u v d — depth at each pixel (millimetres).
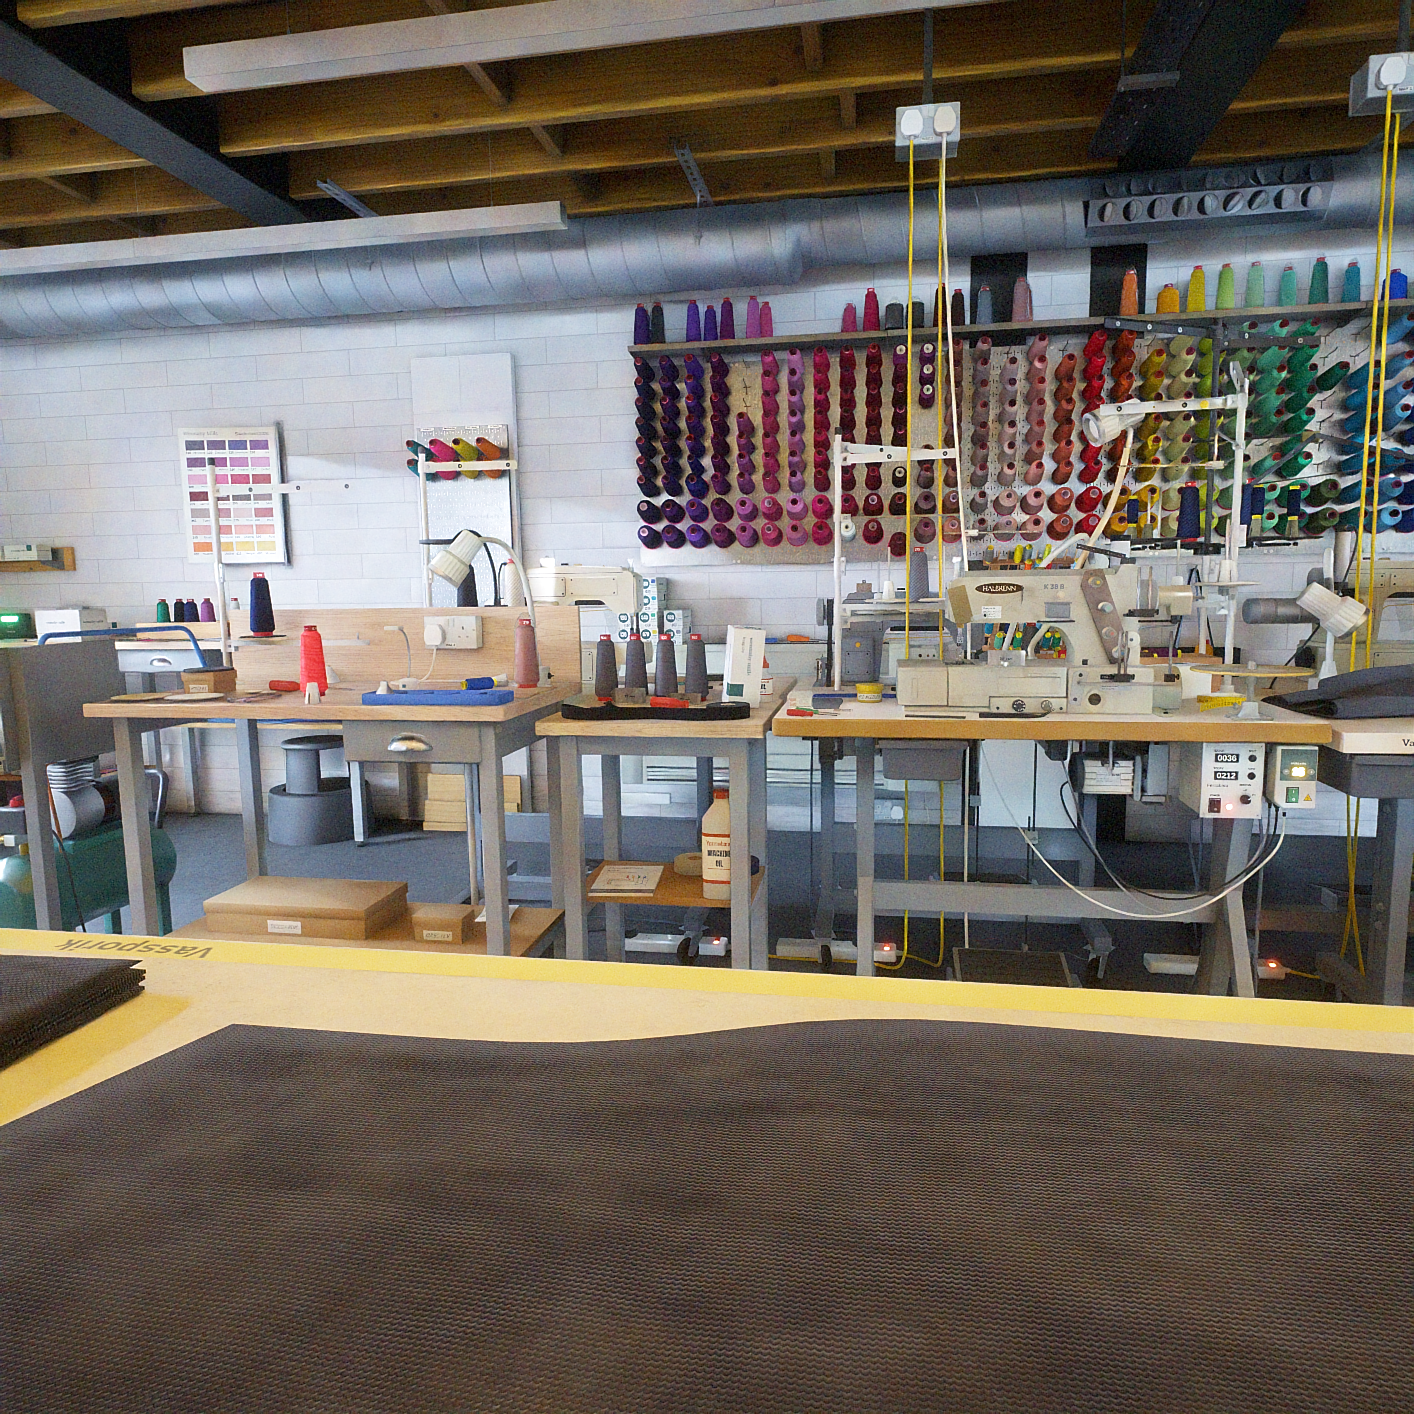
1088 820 2594
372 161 3429
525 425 4039
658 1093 302
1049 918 2610
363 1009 387
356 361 4135
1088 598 1961
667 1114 290
